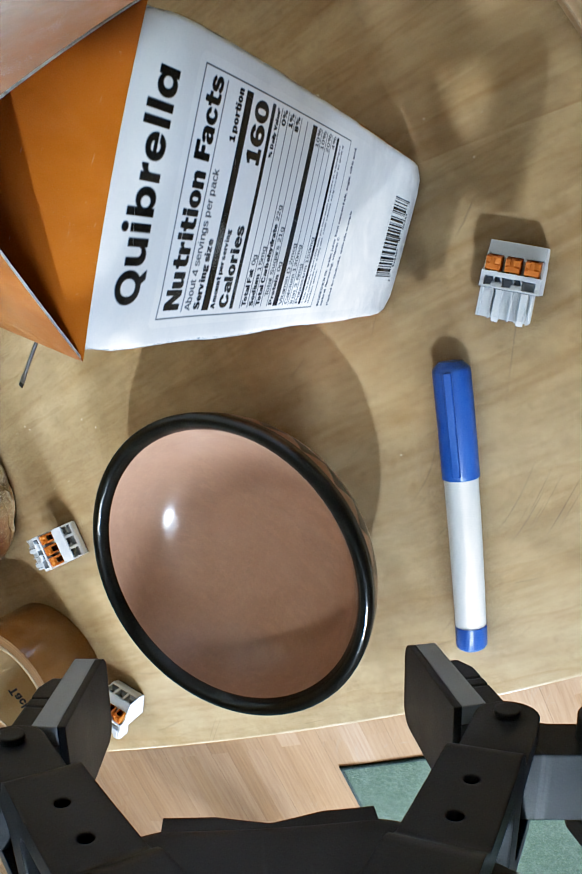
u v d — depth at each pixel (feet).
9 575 1.450
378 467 0.962
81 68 0.307
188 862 0.228
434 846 0.200
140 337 0.419
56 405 1.254
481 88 0.785
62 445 1.268
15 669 1.456
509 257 0.755
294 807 5.130
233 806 5.479
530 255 0.751
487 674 0.942
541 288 0.756
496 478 0.882
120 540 0.999
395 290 0.897
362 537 0.779
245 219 0.478
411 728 0.463
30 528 1.372
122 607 0.991
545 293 0.804
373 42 0.835
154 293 0.413
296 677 0.905
